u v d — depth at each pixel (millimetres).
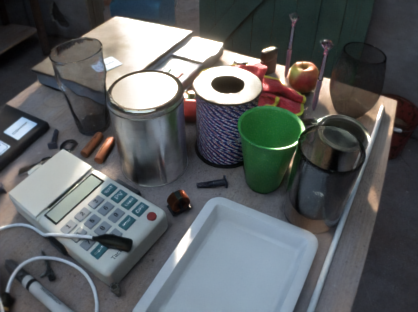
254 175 471
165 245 440
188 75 665
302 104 647
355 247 435
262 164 444
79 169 477
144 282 403
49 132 594
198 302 383
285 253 428
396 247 1386
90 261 379
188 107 576
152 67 680
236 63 729
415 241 1402
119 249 383
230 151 514
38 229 446
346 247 436
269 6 1707
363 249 432
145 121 425
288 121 469
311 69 642
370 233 450
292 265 415
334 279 404
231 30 1911
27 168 526
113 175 524
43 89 691
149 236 416
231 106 459
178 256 402
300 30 1687
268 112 475
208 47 738
